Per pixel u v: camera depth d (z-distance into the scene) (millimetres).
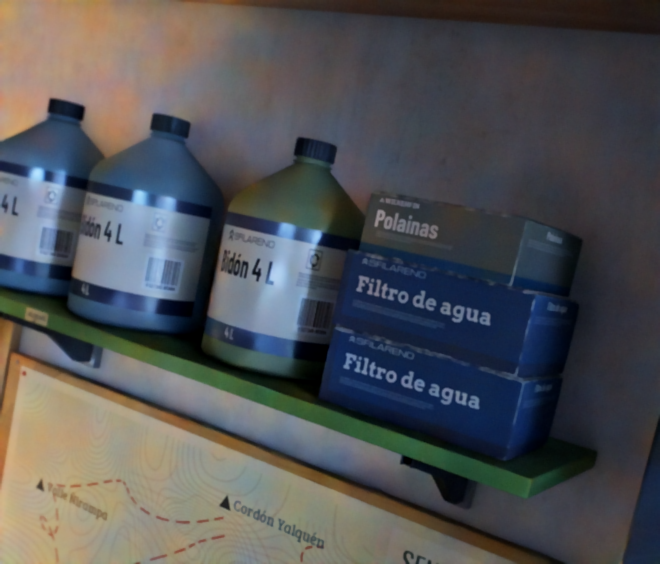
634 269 848
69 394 1225
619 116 855
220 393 1111
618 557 857
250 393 809
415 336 752
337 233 849
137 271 937
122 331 933
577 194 877
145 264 938
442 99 952
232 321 854
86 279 948
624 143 853
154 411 1144
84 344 1192
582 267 874
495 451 718
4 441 1297
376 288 774
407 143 974
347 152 1014
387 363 767
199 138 1128
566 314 770
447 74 949
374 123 996
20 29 1305
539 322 717
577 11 845
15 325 1290
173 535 1127
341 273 864
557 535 888
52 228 1047
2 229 1041
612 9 822
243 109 1092
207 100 1121
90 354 1207
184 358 856
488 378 720
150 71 1171
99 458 1195
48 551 1248
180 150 977
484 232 710
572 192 879
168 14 1155
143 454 1154
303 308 848
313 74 1038
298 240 835
